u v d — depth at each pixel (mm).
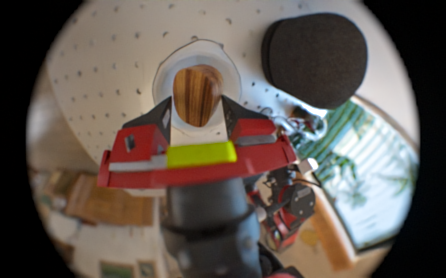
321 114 413
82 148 527
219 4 67
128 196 881
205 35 106
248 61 159
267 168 71
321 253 375
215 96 94
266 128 76
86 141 121
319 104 109
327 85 74
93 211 447
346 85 55
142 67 108
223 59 115
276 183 193
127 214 714
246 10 79
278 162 76
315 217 567
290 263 642
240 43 129
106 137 153
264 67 163
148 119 62
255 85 204
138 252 597
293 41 75
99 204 563
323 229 442
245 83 195
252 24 101
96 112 106
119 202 759
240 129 73
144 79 124
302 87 110
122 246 531
